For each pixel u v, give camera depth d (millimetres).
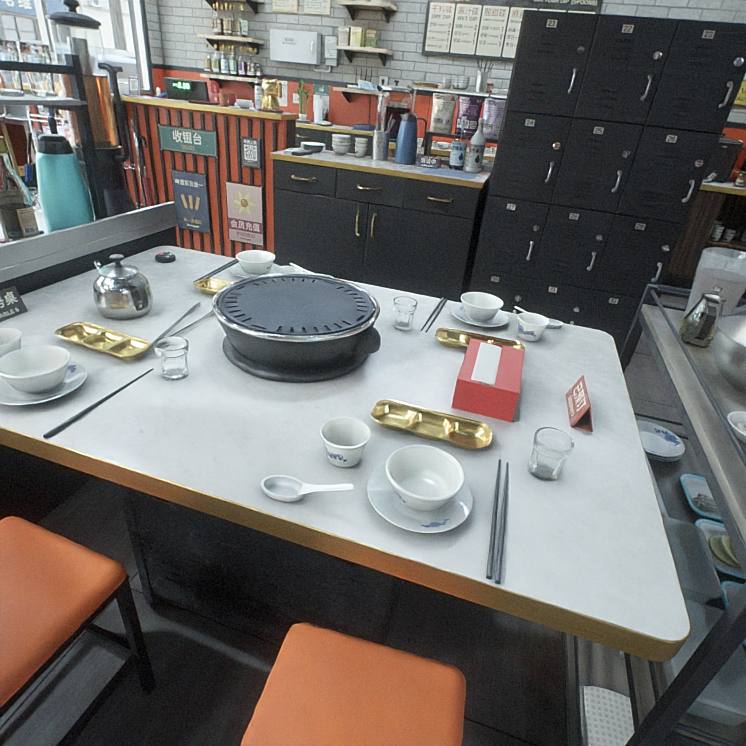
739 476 643
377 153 2832
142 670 1078
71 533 1493
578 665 1115
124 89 3177
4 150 1129
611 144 2234
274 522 663
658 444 1256
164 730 1069
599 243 2439
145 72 5164
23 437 757
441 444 824
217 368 972
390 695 756
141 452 742
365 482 729
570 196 2383
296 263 3001
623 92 2133
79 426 781
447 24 4341
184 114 3117
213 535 1089
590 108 2196
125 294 1089
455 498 701
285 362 928
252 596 1154
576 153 2292
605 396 1012
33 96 1214
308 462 756
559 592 593
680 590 610
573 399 952
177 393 885
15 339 897
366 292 1107
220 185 3268
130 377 916
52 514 1548
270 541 1035
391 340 1149
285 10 4697
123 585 939
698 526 1017
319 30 4699
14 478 1301
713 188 3783
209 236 3463
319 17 4647
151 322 1120
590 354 1180
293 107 5103
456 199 2542
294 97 5042
